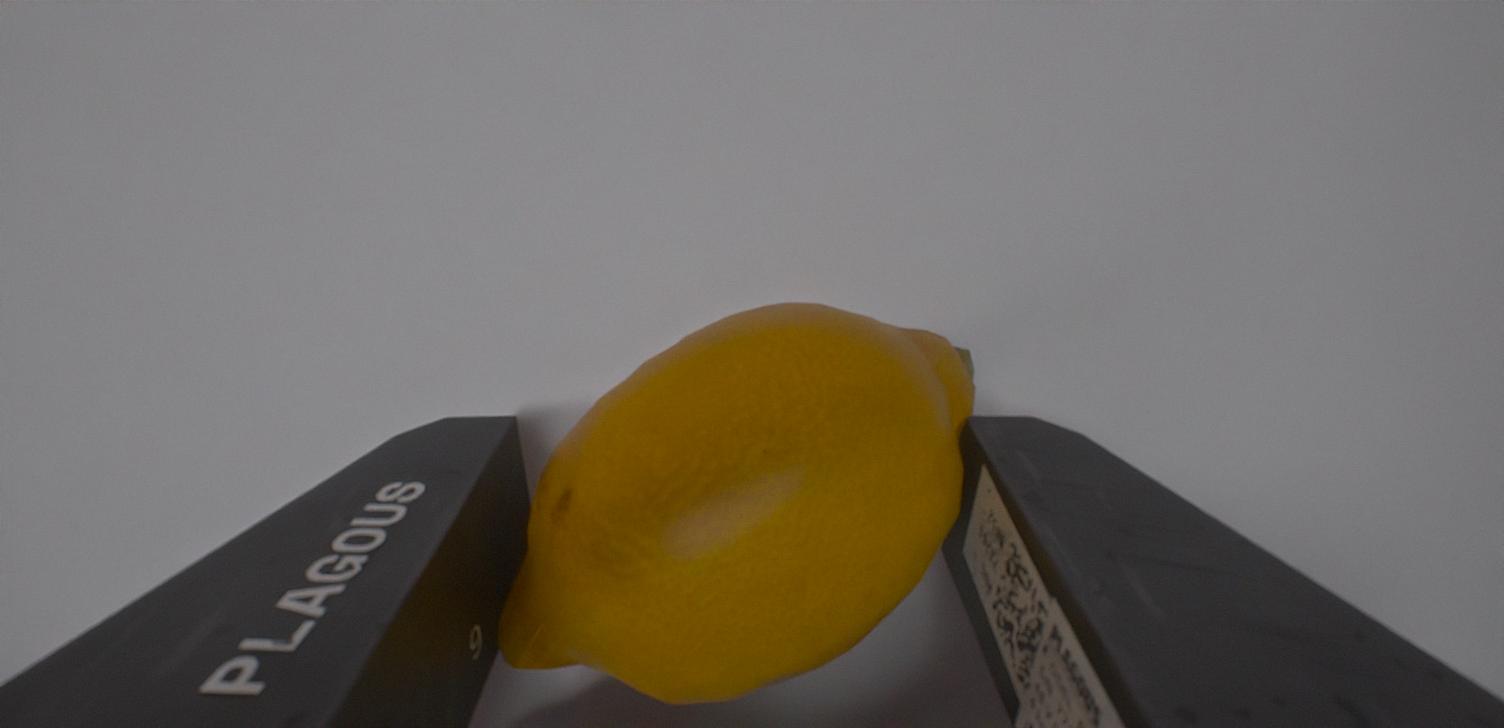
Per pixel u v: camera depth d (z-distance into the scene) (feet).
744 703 0.404
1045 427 0.311
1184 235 0.409
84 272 0.370
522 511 0.328
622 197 0.387
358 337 0.381
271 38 0.371
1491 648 0.433
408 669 0.215
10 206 0.366
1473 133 0.418
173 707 0.178
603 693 0.398
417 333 0.383
